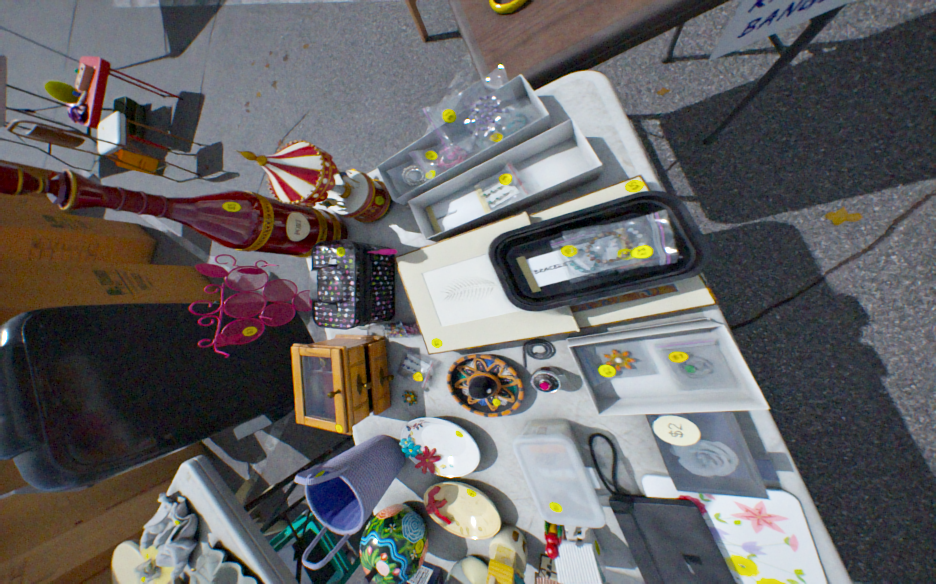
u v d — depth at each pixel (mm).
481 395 402
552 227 334
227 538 779
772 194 852
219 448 2167
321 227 521
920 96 733
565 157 397
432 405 499
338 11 1612
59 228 2135
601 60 418
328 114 1650
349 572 1317
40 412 453
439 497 480
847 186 788
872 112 768
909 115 741
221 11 2126
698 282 320
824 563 297
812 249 817
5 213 2052
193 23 2303
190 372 662
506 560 385
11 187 264
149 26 2646
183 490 884
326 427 454
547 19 413
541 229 336
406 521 462
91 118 2055
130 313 646
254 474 1977
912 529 742
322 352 457
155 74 2598
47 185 283
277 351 889
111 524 1774
